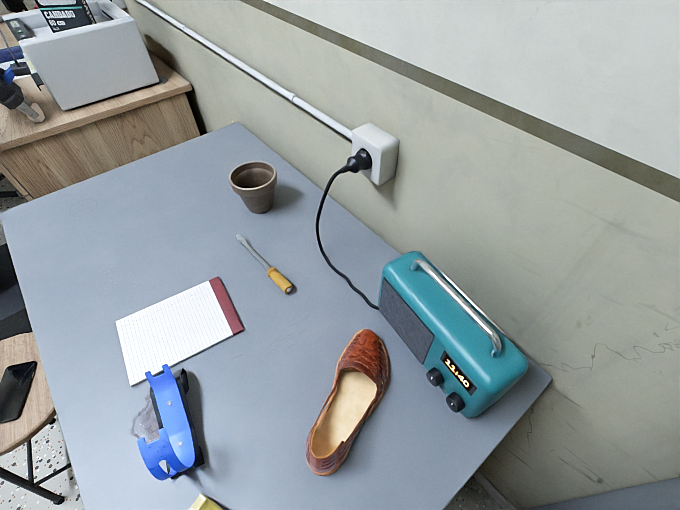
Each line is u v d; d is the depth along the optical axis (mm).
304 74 764
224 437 564
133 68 1282
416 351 603
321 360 645
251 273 775
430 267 540
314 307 717
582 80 374
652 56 322
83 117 1216
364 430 569
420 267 584
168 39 1345
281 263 792
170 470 513
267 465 539
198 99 1430
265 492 517
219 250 819
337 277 765
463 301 500
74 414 589
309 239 838
